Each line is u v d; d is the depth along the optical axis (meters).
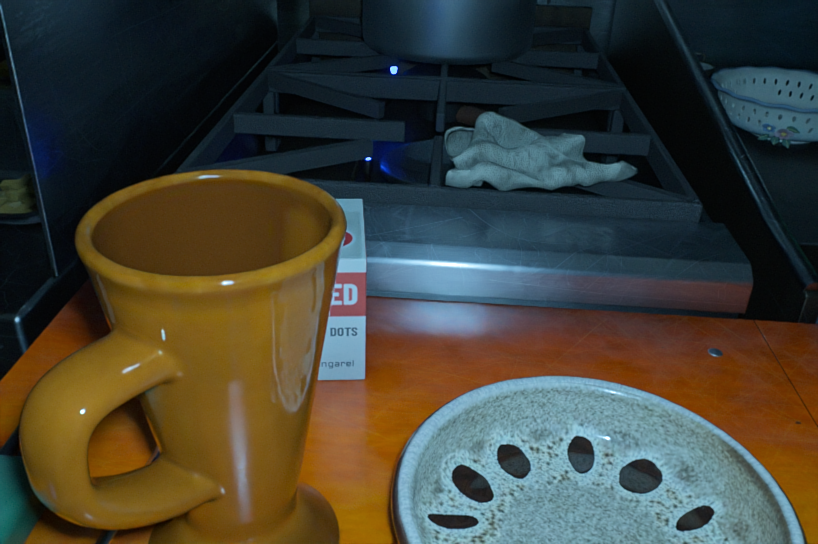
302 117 0.672
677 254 0.496
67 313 0.472
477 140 0.552
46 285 0.492
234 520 0.285
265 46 1.020
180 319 0.223
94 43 0.531
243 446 0.261
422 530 0.321
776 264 0.533
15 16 0.433
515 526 0.330
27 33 0.446
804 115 0.723
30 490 0.320
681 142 0.765
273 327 0.235
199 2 0.744
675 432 0.356
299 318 0.241
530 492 0.348
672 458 0.359
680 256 0.494
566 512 0.339
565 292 0.495
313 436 0.383
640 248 0.502
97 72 0.538
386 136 0.674
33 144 0.460
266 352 0.239
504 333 0.469
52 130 0.481
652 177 0.688
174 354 0.233
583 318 0.487
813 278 0.490
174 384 0.241
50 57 0.473
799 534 0.292
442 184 0.644
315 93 0.760
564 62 0.920
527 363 0.443
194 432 0.255
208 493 0.270
